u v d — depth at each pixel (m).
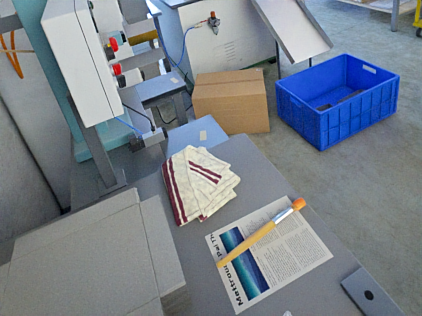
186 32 2.138
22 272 0.486
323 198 1.421
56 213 1.370
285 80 1.921
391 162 1.533
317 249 0.494
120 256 0.481
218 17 2.267
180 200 0.602
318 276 0.460
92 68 0.519
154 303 0.414
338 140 1.699
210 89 1.910
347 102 1.613
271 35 2.520
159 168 0.786
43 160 1.324
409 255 1.152
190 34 2.220
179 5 2.093
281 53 2.797
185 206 0.589
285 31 2.026
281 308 0.432
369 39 2.739
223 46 2.366
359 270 0.451
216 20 2.164
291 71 2.484
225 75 2.034
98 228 0.533
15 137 1.202
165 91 1.130
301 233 0.521
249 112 1.841
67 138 1.336
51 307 0.432
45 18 0.473
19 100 1.205
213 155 0.723
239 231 0.543
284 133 1.854
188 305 0.454
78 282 0.457
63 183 1.398
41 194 1.269
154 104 1.229
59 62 0.494
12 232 0.934
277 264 0.484
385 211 1.316
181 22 2.161
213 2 2.211
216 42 2.330
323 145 1.652
